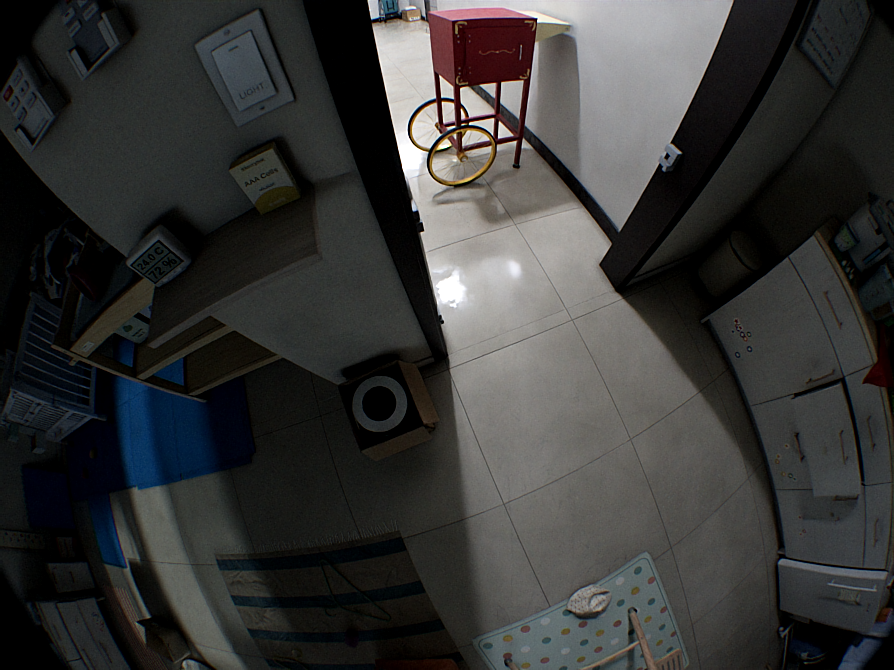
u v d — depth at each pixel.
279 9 0.131
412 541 0.982
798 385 0.723
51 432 0.658
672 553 0.884
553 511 1.014
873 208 0.258
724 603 0.700
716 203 0.873
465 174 1.679
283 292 0.514
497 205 1.573
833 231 0.511
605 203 1.393
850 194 0.427
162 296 0.283
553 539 0.969
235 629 0.704
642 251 1.074
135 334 0.720
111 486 0.905
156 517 0.903
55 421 0.652
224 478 1.045
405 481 1.075
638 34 0.633
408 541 0.981
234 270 0.289
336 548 0.956
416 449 1.123
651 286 1.372
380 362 1.048
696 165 0.652
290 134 0.267
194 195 0.258
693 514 0.943
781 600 0.539
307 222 0.309
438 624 0.827
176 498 0.972
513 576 0.915
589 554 0.931
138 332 0.725
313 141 0.291
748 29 0.225
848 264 0.441
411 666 0.669
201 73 0.143
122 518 0.839
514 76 1.097
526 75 1.104
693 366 1.207
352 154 0.334
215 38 0.118
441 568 0.937
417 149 1.797
